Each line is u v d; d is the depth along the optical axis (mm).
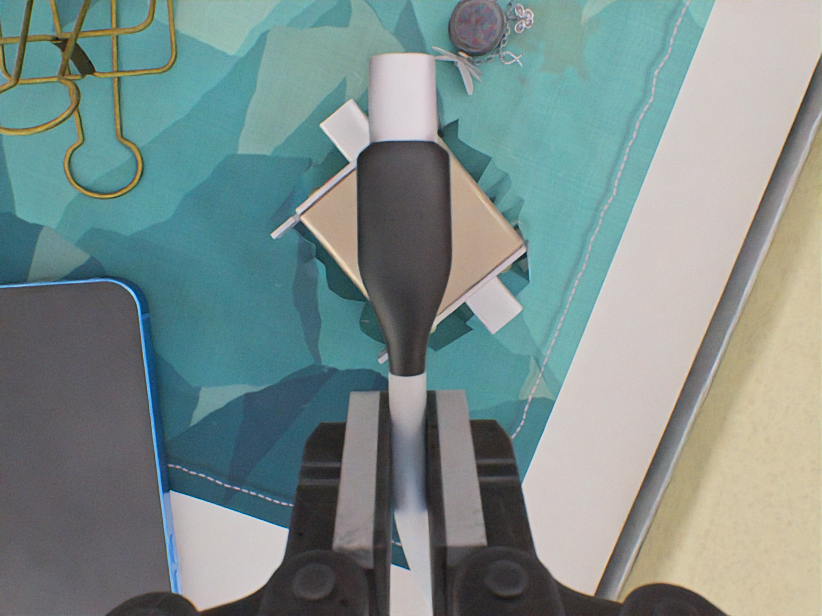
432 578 98
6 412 221
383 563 89
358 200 106
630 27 217
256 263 225
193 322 227
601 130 221
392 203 104
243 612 83
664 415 234
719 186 224
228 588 240
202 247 224
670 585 80
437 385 231
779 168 237
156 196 221
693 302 229
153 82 217
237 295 226
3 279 223
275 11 215
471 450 104
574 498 238
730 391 219
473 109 219
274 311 227
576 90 219
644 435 235
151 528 227
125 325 218
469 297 210
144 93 217
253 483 235
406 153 105
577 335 229
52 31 214
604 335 230
